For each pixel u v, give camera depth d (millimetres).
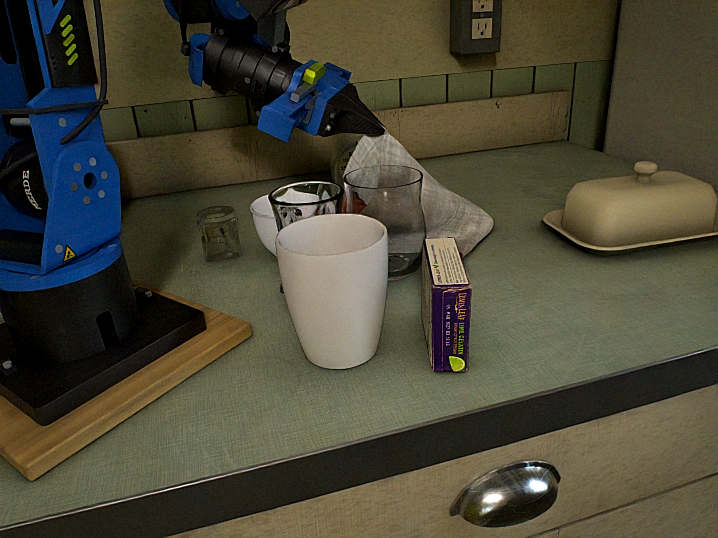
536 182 791
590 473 476
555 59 958
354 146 770
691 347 408
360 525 419
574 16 935
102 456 341
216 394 392
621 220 545
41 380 371
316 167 897
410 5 851
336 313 377
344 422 358
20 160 359
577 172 824
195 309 449
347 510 408
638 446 480
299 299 380
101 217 397
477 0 826
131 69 779
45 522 299
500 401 367
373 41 858
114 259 398
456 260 403
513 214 680
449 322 378
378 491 409
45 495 315
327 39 838
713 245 566
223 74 554
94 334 392
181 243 658
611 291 492
